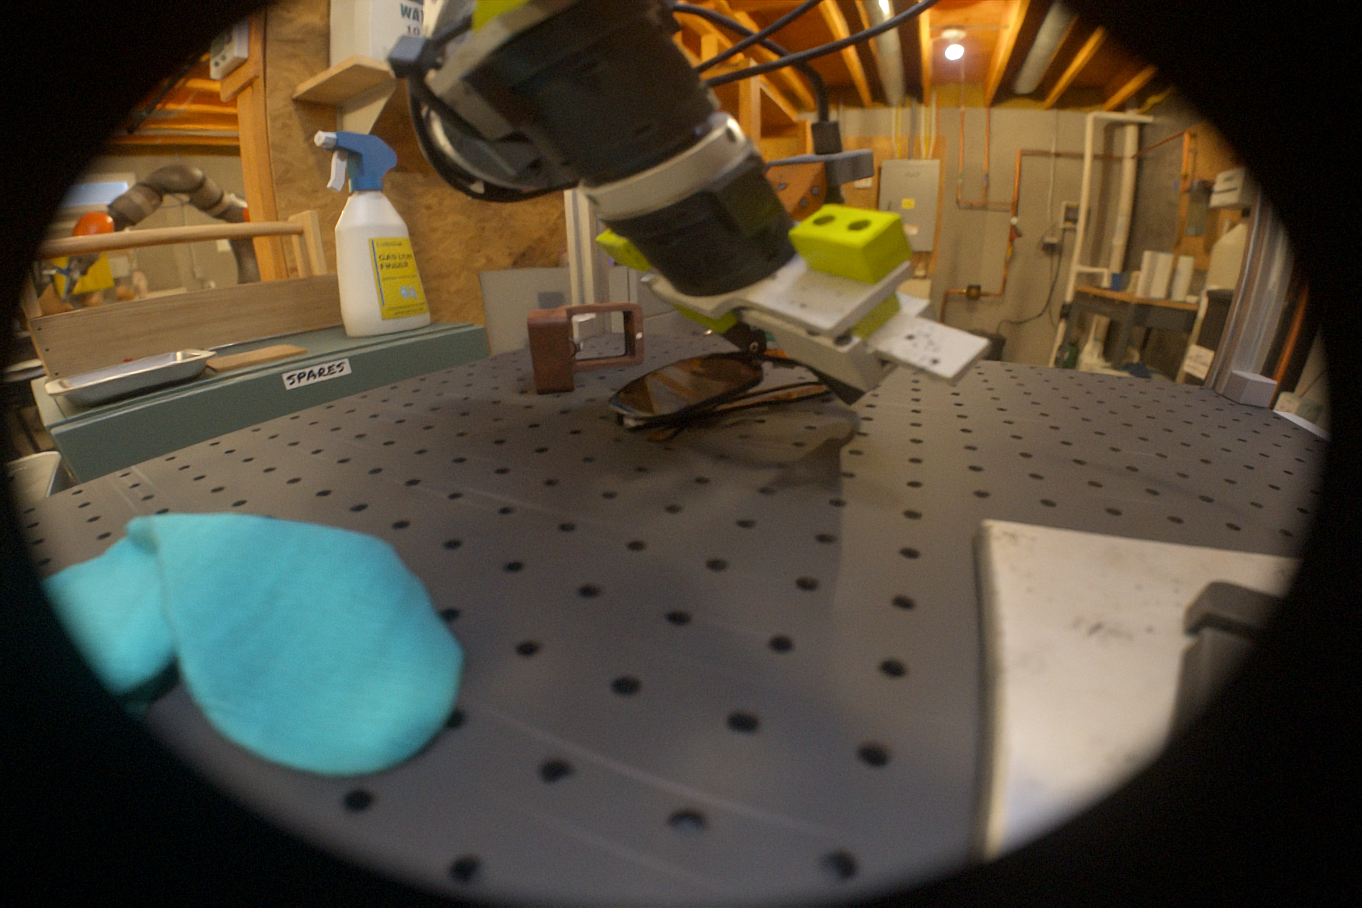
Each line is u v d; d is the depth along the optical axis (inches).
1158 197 82.86
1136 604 3.55
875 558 5.23
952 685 3.36
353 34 21.91
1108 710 2.51
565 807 2.47
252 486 6.98
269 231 20.20
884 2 57.77
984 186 111.32
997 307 126.88
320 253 22.30
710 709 3.34
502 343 45.76
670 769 2.80
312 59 23.63
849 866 2.08
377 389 12.86
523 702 3.39
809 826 2.28
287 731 2.48
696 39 86.53
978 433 8.91
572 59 3.91
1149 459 7.33
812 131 7.40
